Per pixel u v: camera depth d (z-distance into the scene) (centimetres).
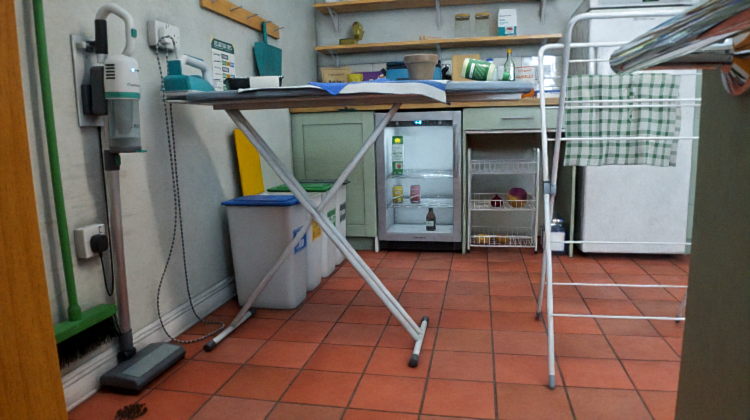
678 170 262.3
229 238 230.5
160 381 151.9
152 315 174.9
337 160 303.9
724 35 17.4
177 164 189.5
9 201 67.4
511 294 225.0
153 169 175.2
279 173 172.6
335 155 303.6
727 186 30.8
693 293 35.7
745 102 28.5
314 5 324.8
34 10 120.7
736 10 15.4
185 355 170.1
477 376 151.2
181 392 145.2
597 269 259.7
